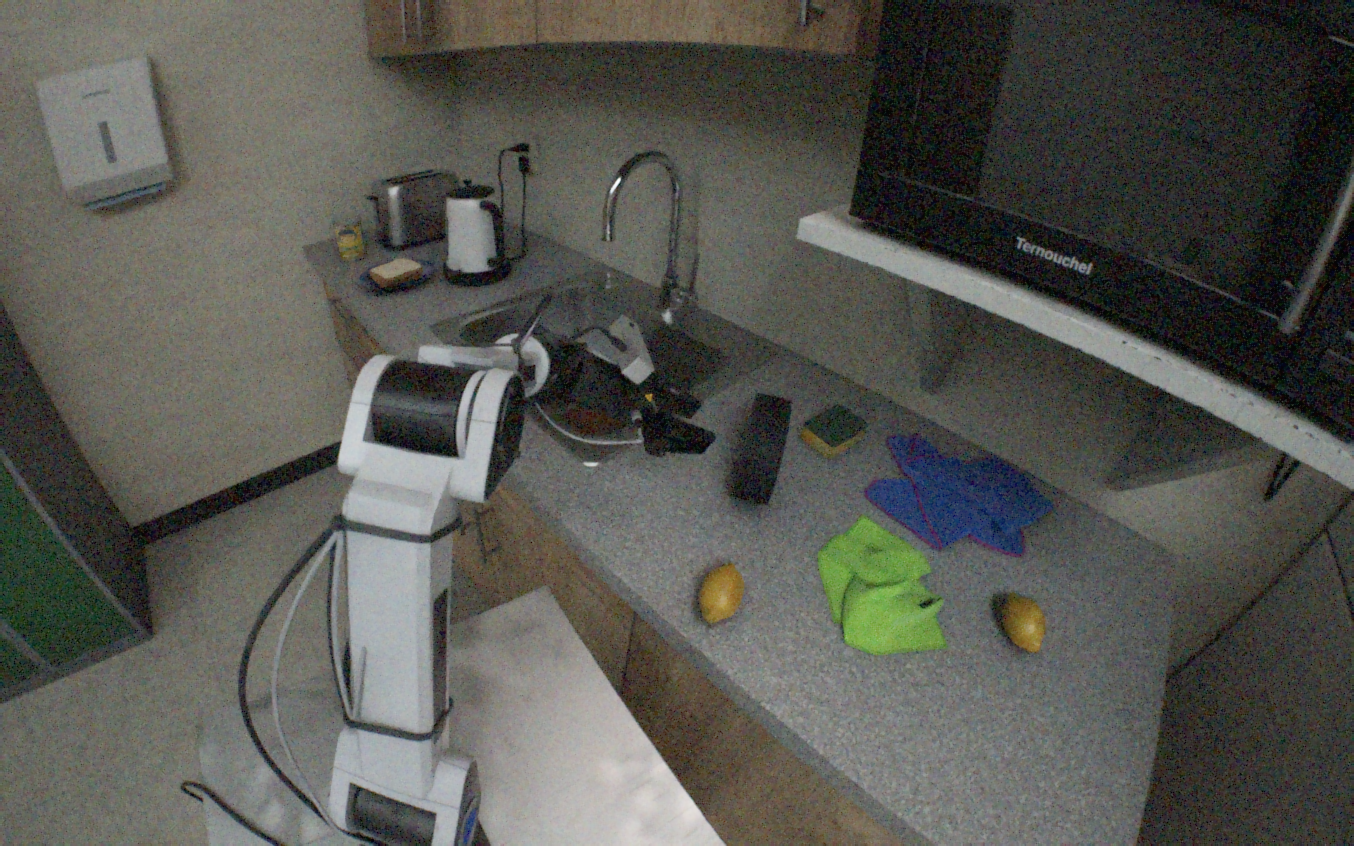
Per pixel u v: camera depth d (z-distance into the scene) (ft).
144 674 3.757
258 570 5.002
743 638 1.657
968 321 2.352
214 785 1.156
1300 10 0.410
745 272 3.440
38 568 3.108
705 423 2.695
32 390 3.533
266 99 4.323
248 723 0.806
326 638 4.409
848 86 2.444
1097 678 1.276
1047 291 1.151
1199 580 1.545
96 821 2.516
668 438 1.768
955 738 1.238
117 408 4.426
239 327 5.052
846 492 2.236
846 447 2.468
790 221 3.035
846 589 1.790
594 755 1.366
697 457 2.474
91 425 4.281
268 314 5.217
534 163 4.798
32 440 3.247
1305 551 1.098
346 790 0.872
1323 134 0.452
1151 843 0.996
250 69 4.105
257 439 5.664
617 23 2.248
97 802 2.649
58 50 2.947
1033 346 2.105
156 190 3.809
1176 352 0.873
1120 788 0.931
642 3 2.095
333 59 4.559
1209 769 0.973
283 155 4.662
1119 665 1.289
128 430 4.577
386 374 0.976
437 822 0.835
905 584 1.641
